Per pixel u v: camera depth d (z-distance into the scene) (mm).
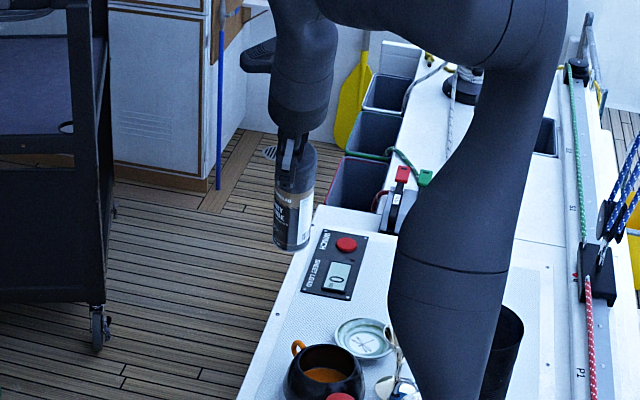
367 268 1562
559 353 1477
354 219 1770
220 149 3234
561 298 1604
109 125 2941
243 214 3202
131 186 3301
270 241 3077
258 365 1340
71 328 2624
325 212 1783
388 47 2539
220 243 3045
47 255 2589
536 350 1411
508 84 695
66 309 2694
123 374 2483
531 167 2000
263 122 3699
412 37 688
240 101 3563
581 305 1541
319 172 3485
